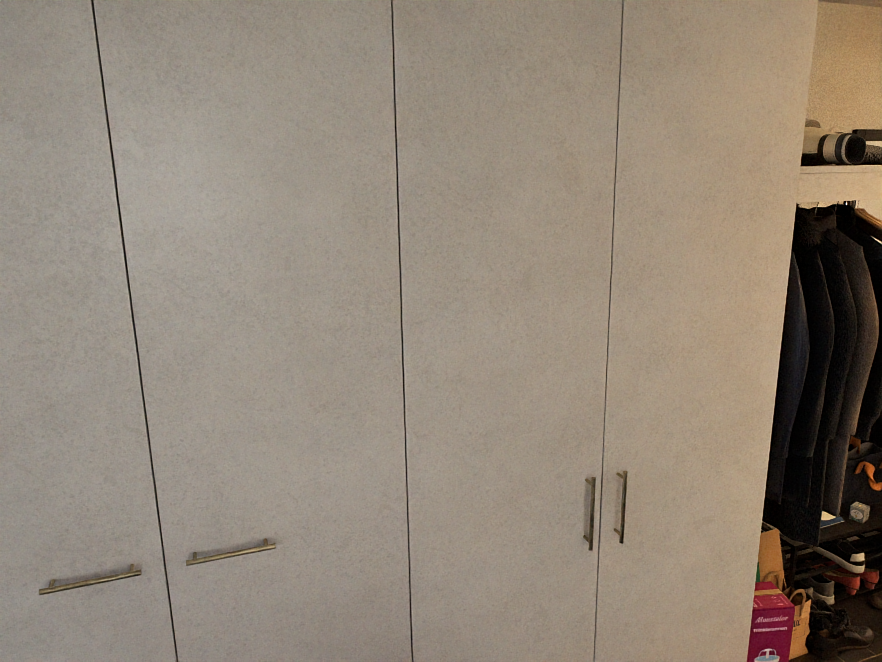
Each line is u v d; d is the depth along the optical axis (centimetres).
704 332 186.7
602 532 189.7
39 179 124.0
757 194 182.5
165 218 132.8
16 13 117.4
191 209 134.1
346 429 156.0
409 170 147.7
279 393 148.6
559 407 175.3
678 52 164.5
